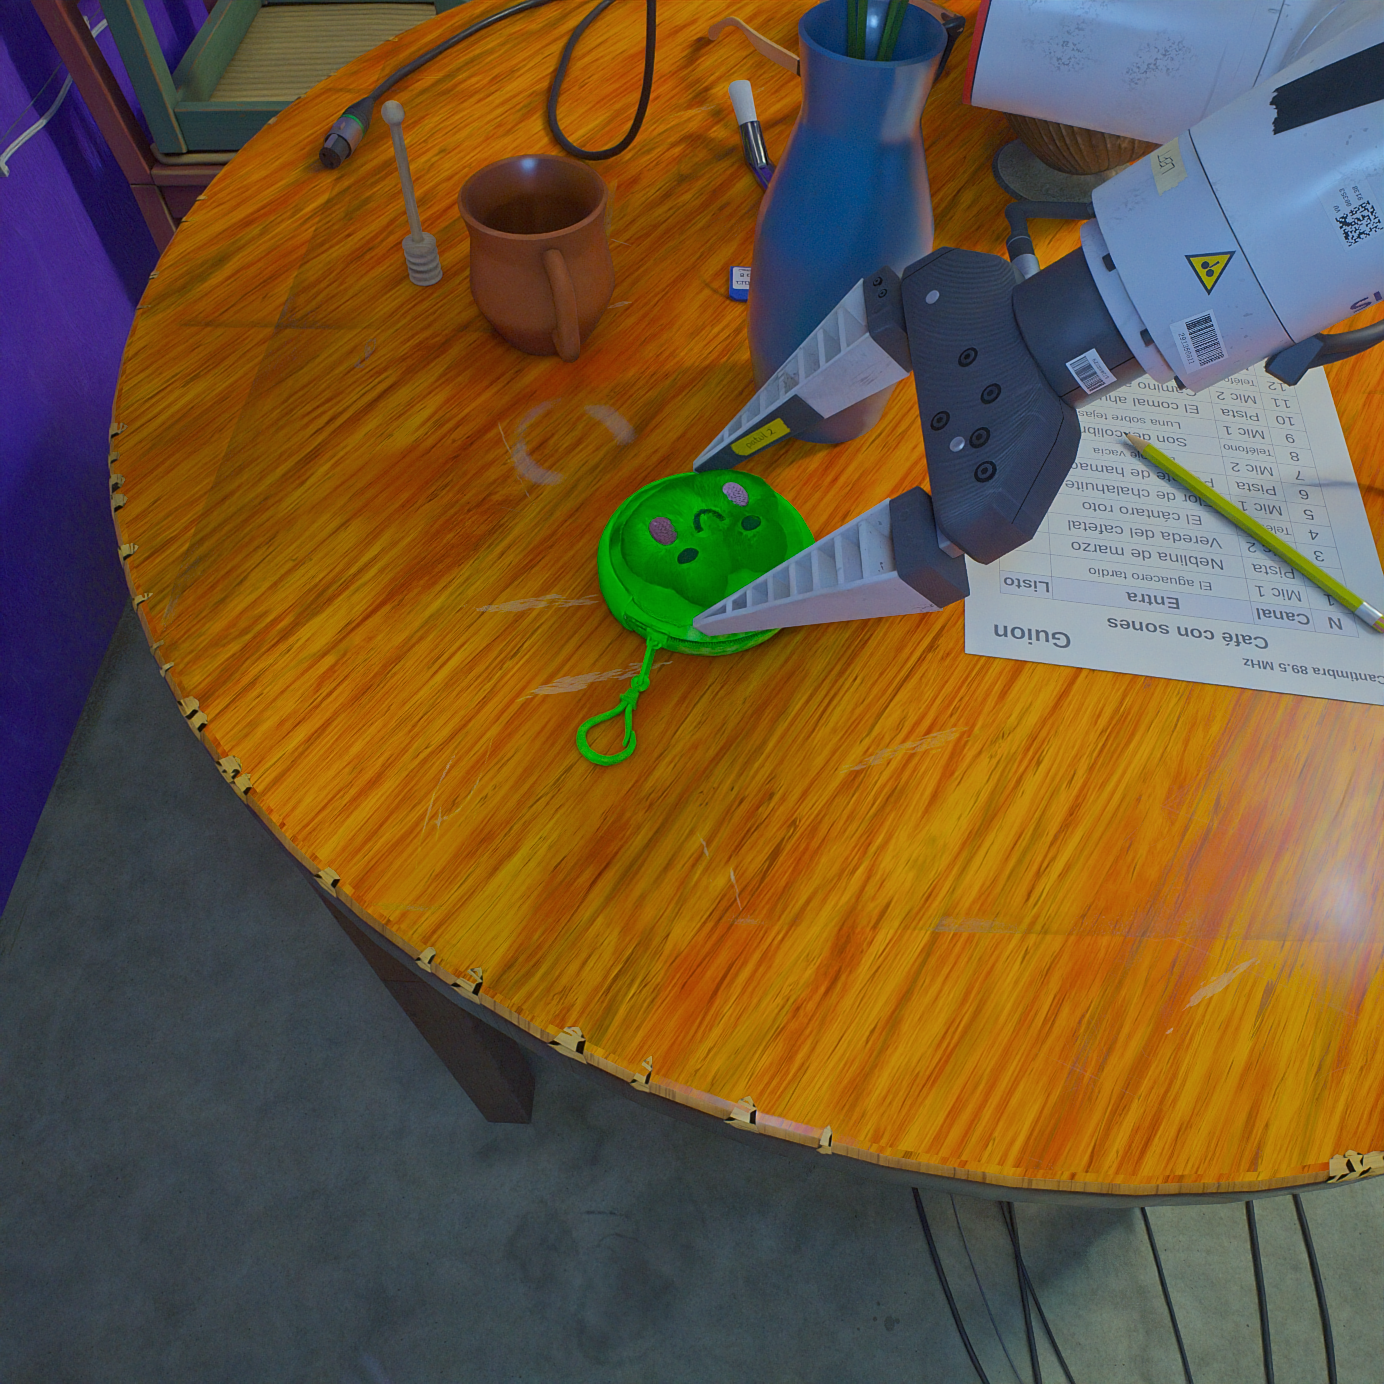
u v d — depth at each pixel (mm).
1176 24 365
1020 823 455
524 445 575
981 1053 402
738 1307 999
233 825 1268
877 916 431
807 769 468
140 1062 1114
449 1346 977
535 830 450
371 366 609
